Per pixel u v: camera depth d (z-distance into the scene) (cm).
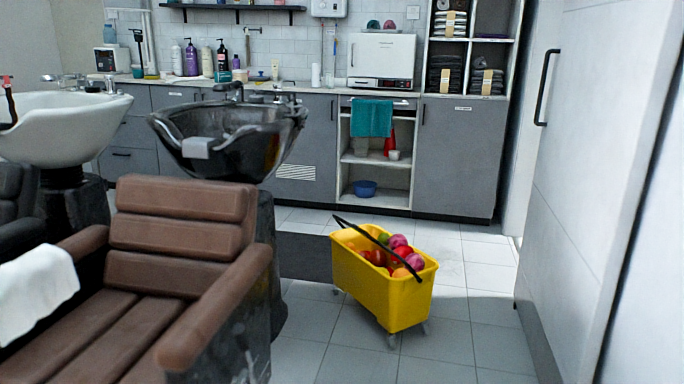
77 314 130.2
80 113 171.5
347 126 336.3
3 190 151.4
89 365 110.7
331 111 300.9
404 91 297.4
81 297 139.4
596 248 126.7
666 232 103.6
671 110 106.3
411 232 301.0
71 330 123.3
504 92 292.0
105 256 148.2
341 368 176.9
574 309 139.8
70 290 130.3
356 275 199.9
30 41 352.2
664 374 99.6
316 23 327.9
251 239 141.1
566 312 146.8
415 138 300.5
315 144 314.4
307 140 314.7
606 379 127.9
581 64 154.7
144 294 142.9
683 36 104.5
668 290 100.7
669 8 99.4
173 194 140.4
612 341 126.1
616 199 116.6
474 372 176.8
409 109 293.3
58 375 107.6
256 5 317.7
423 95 290.5
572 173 153.1
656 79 103.6
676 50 101.1
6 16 331.7
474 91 289.1
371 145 348.5
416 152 301.6
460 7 275.8
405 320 187.6
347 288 210.3
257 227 175.4
